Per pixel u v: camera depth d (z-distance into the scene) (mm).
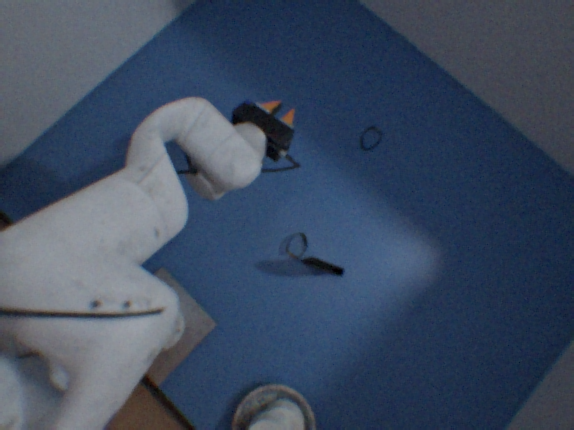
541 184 820
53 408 209
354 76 874
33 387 214
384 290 775
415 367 745
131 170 280
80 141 843
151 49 889
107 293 195
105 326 185
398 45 890
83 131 847
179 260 788
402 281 779
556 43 622
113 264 213
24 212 810
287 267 785
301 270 784
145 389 772
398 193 817
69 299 186
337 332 759
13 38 628
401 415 727
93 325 184
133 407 691
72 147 840
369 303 770
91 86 854
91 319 185
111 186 254
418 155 834
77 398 179
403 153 835
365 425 723
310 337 757
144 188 266
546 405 682
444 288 776
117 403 204
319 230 801
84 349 181
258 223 804
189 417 727
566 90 675
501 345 752
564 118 725
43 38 672
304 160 832
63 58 738
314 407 730
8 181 824
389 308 768
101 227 225
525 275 780
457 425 723
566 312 765
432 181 822
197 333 742
